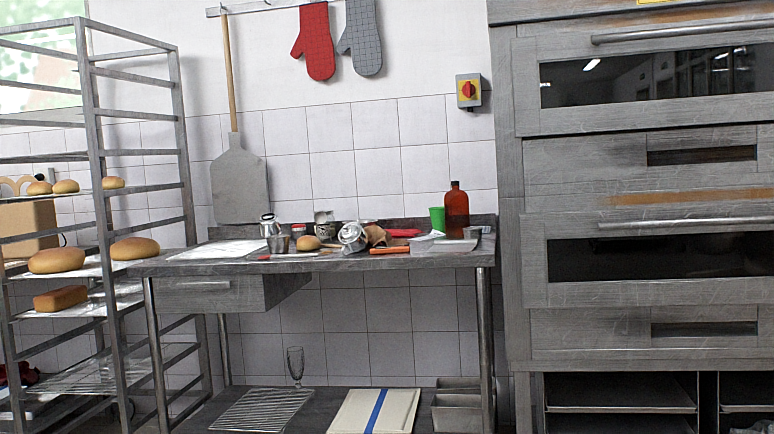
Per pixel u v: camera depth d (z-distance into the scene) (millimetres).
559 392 1866
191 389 2867
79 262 2271
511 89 1583
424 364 2631
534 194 1602
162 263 2145
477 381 2364
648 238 2221
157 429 2787
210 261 2115
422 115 2509
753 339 1538
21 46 2317
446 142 2503
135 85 2746
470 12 2428
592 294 1556
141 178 2789
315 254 2064
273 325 2746
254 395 2598
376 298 2638
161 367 2195
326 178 2619
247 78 2640
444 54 2467
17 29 2043
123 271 2207
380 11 2496
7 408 2593
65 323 2961
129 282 2743
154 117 2455
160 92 2726
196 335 2758
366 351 2675
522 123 1541
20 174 2913
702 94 2149
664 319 1575
